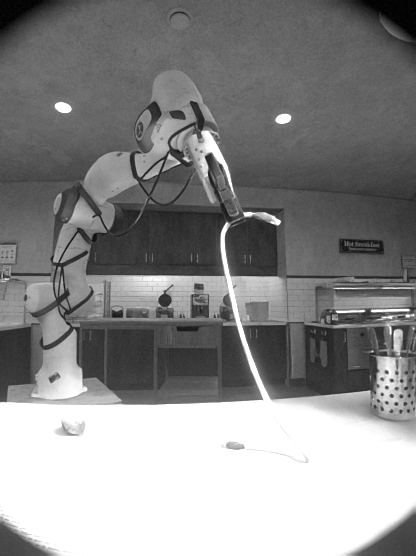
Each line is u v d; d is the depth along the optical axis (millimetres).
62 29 1423
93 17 1370
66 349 904
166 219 3908
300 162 3141
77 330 3427
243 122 2435
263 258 4005
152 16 1401
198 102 504
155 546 238
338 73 1800
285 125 2461
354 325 3024
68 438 467
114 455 419
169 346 1935
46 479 338
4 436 449
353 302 3798
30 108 2126
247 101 2156
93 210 823
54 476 348
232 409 629
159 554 227
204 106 509
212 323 1940
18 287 3332
